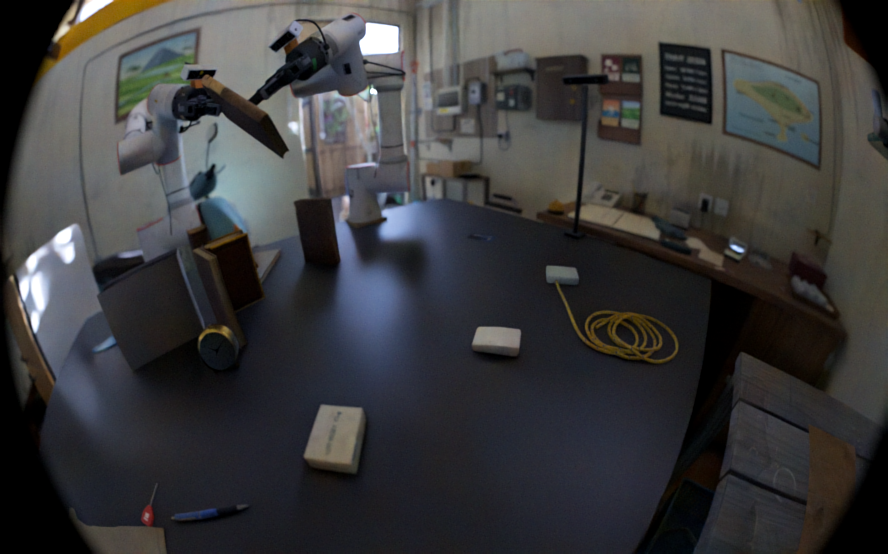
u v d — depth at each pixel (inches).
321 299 24.62
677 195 46.91
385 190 43.10
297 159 79.17
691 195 44.43
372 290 26.13
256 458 10.31
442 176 87.34
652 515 7.50
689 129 40.43
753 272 26.86
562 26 51.91
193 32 38.68
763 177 30.48
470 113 82.81
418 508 9.47
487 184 85.97
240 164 66.76
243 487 8.59
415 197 115.37
